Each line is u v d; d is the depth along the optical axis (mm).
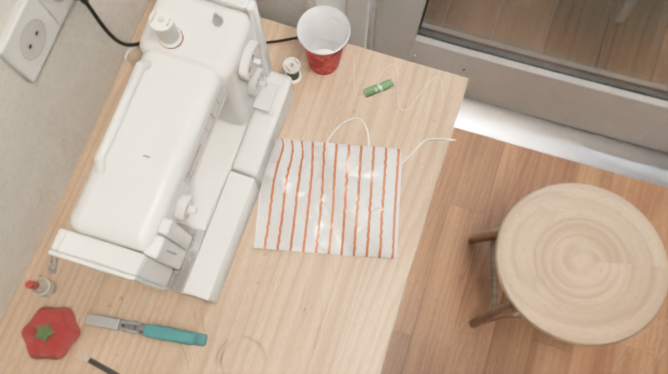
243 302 984
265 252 1003
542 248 1302
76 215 741
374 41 1699
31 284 932
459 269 1741
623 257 1296
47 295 977
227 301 985
